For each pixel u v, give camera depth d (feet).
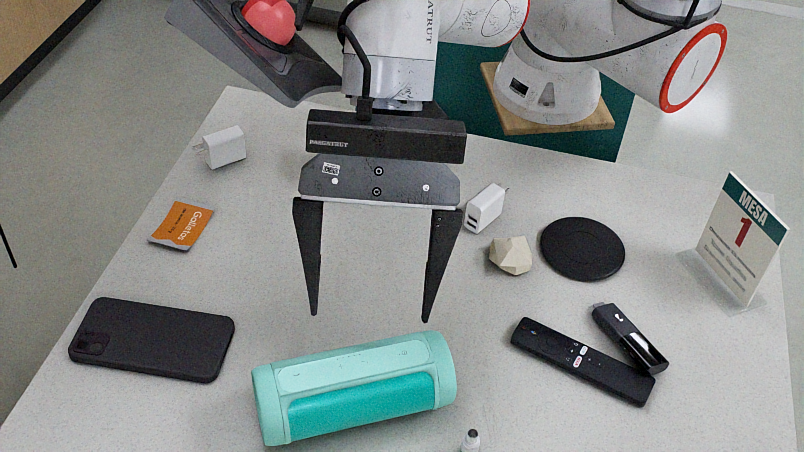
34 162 7.022
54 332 5.849
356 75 2.318
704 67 3.322
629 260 3.293
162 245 3.215
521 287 3.167
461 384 2.853
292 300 3.064
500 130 4.548
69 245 6.410
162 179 6.965
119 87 7.779
